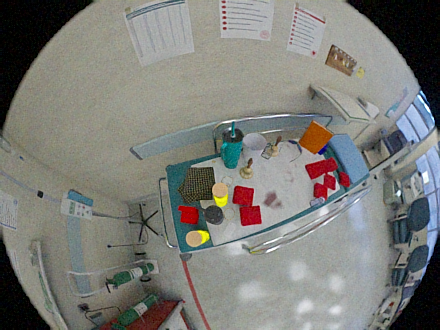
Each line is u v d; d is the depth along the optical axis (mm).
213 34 246
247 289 1099
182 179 732
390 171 1259
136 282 1057
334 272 1018
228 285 1132
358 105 470
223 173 731
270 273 1153
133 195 1352
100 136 499
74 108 263
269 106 673
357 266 947
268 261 1209
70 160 492
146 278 1098
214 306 1027
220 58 358
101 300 456
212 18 175
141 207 1489
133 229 1385
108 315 396
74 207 392
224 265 1223
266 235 1320
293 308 915
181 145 804
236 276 1169
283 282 1091
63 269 281
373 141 1731
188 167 758
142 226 1303
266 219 629
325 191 623
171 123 639
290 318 849
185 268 1217
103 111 385
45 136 215
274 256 1224
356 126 991
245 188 661
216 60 365
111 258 886
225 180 716
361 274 856
